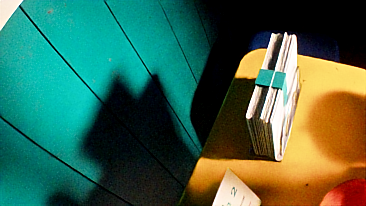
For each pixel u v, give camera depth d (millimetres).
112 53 656
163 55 846
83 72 589
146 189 887
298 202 436
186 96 1019
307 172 455
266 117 388
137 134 799
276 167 474
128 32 692
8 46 423
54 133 545
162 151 936
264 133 422
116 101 699
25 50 456
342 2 1273
